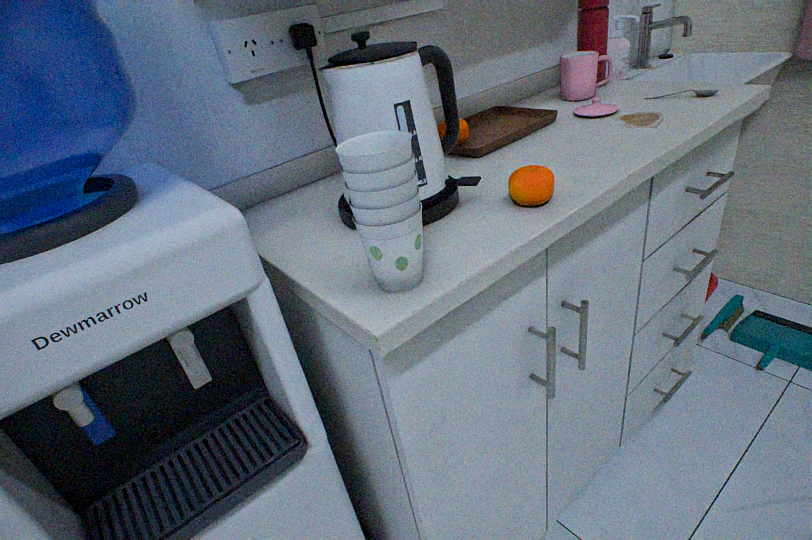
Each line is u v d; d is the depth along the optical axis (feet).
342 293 1.733
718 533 3.409
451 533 2.471
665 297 3.448
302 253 2.060
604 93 3.622
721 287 5.778
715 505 3.582
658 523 3.536
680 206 3.077
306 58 2.520
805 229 4.991
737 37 4.702
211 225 1.429
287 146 2.727
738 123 3.293
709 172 3.186
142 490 1.804
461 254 1.843
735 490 3.654
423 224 2.098
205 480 1.892
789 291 5.384
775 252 5.317
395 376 1.779
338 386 2.261
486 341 2.101
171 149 2.340
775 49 4.513
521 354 2.340
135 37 2.099
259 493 1.883
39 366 1.242
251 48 2.325
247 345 2.034
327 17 2.587
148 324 1.391
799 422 4.062
